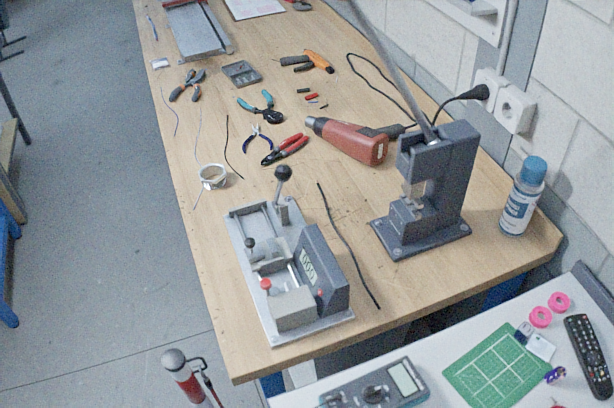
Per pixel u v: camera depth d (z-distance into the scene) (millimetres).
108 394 1689
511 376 791
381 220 1049
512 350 827
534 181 897
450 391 785
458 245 1011
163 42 1753
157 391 1703
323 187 1151
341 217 1081
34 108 3157
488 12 927
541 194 1017
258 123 1342
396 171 1181
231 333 885
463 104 1208
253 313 915
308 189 1148
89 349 1827
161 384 1723
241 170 1205
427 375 810
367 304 920
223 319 907
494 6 936
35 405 1638
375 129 1235
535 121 965
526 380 783
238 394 1694
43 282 2069
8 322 1847
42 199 2469
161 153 2690
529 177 896
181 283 2054
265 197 1135
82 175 2592
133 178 2550
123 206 2401
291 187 1155
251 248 931
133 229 2286
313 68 1547
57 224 2330
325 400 746
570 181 915
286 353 853
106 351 1822
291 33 1740
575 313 873
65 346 1834
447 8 1100
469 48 1103
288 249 969
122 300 1997
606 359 795
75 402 1659
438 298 921
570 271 941
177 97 1462
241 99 1401
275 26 1791
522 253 987
